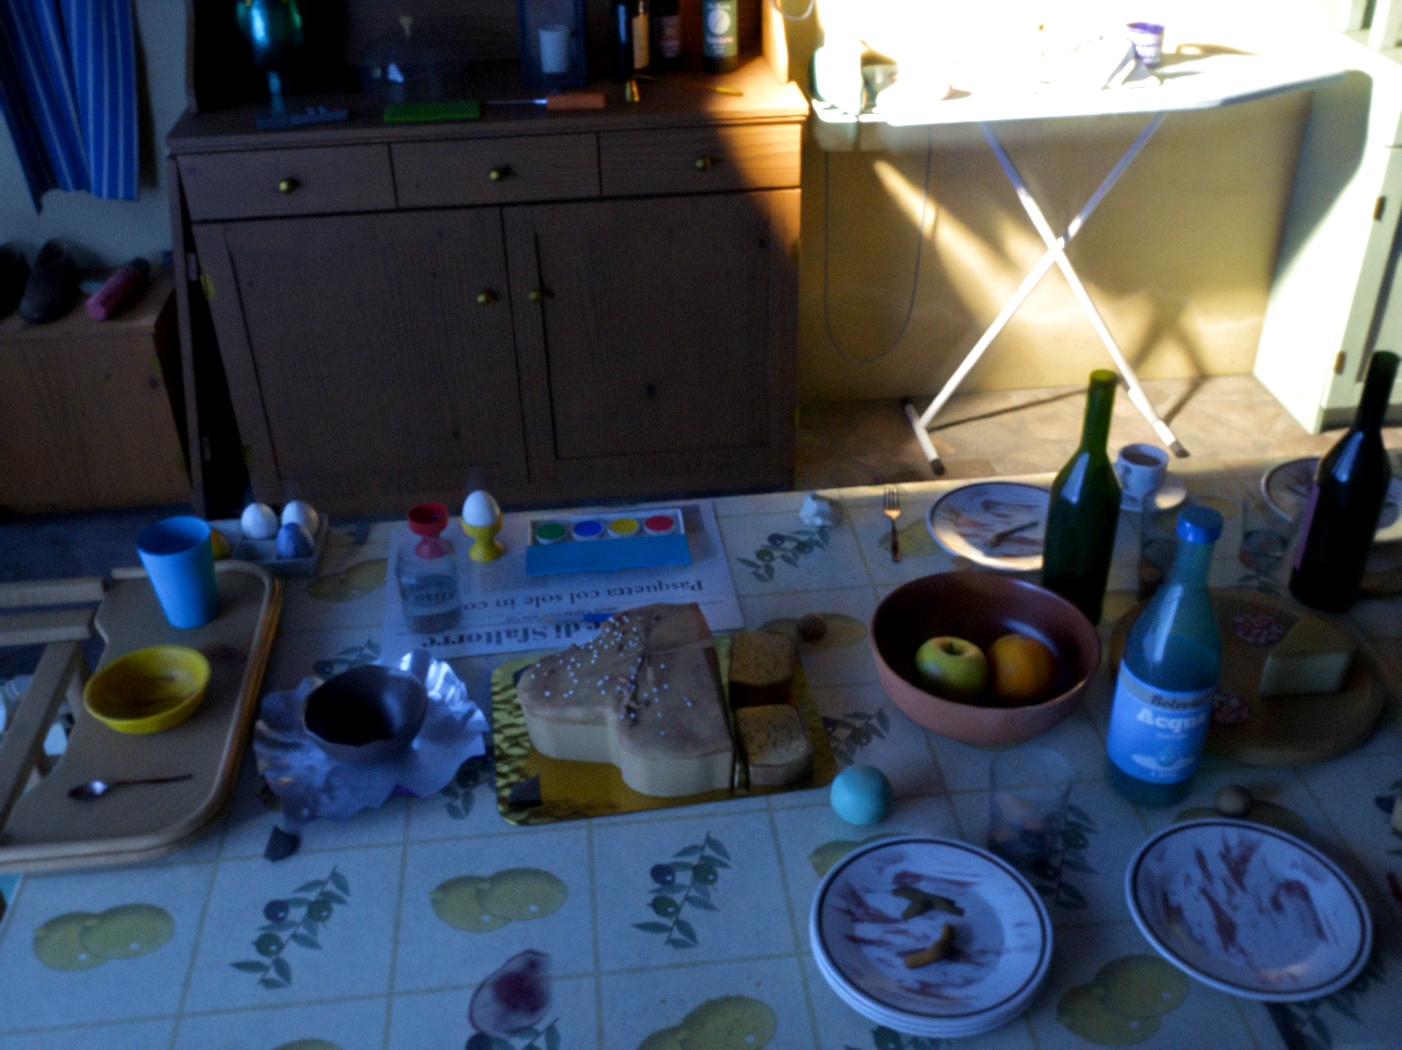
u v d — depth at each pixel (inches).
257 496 120.07
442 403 117.48
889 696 54.83
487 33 117.68
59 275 119.00
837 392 140.57
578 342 115.76
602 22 118.18
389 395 116.56
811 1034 43.70
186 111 108.35
